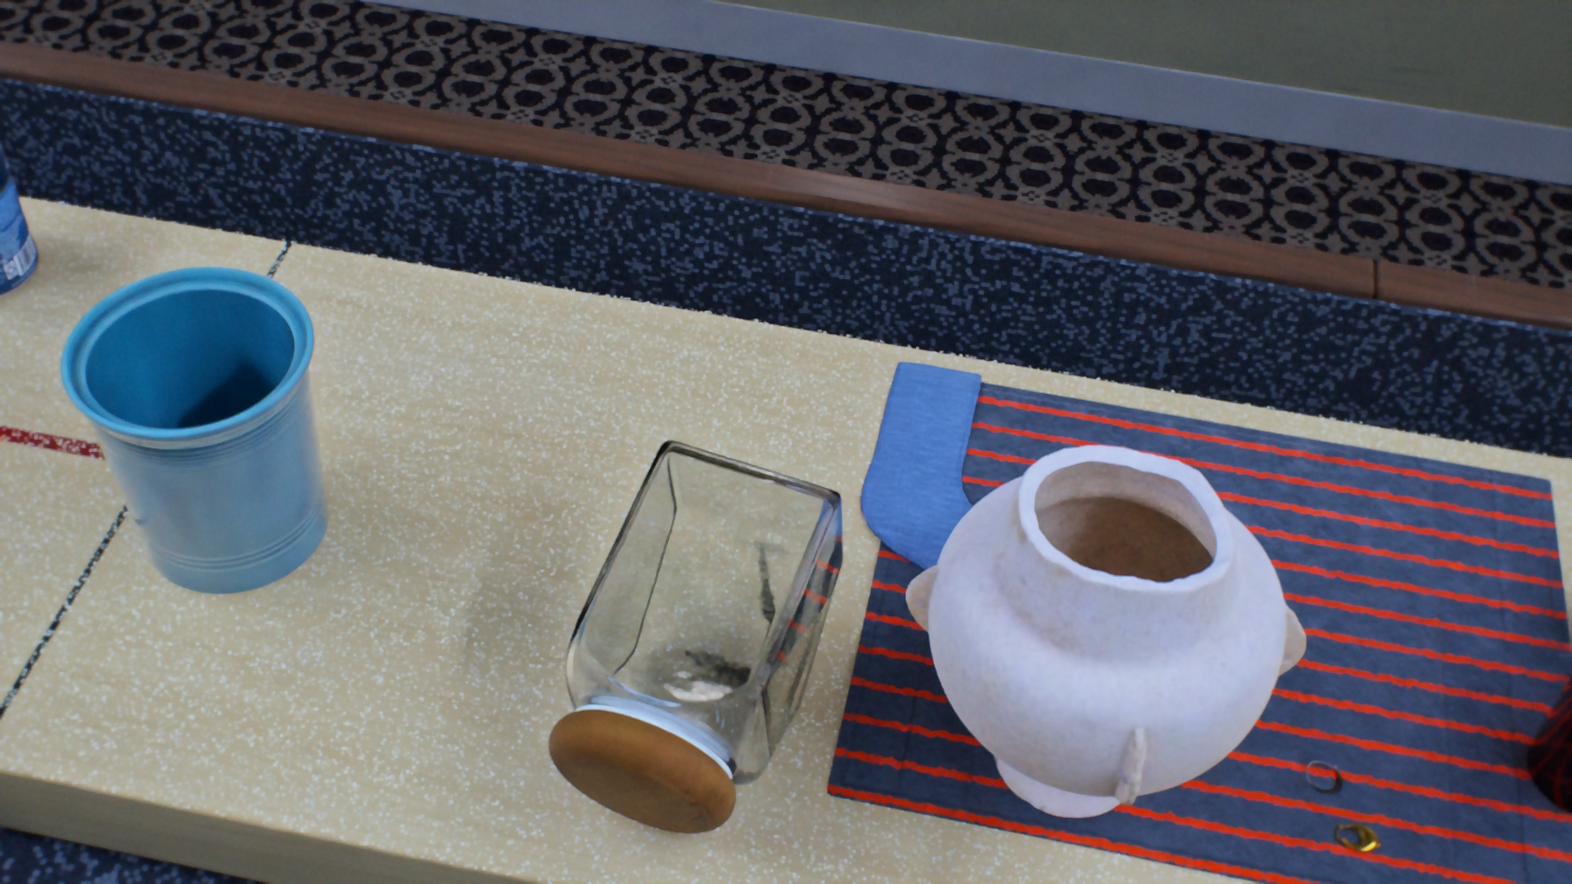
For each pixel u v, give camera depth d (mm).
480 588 1204
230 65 2847
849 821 1091
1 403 1306
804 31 2849
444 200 1498
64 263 1413
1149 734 940
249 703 1134
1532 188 2750
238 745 1112
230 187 1539
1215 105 2789
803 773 1113
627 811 1061
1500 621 1213
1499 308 1365
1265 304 1397
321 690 1143
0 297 1381
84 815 1115
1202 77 2759
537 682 1153
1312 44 2684
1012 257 1416
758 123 2792
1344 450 1319
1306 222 2673
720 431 1313
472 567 1217
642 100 2823
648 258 1497
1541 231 2679
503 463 1283
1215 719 948
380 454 1285
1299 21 2662
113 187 1568
